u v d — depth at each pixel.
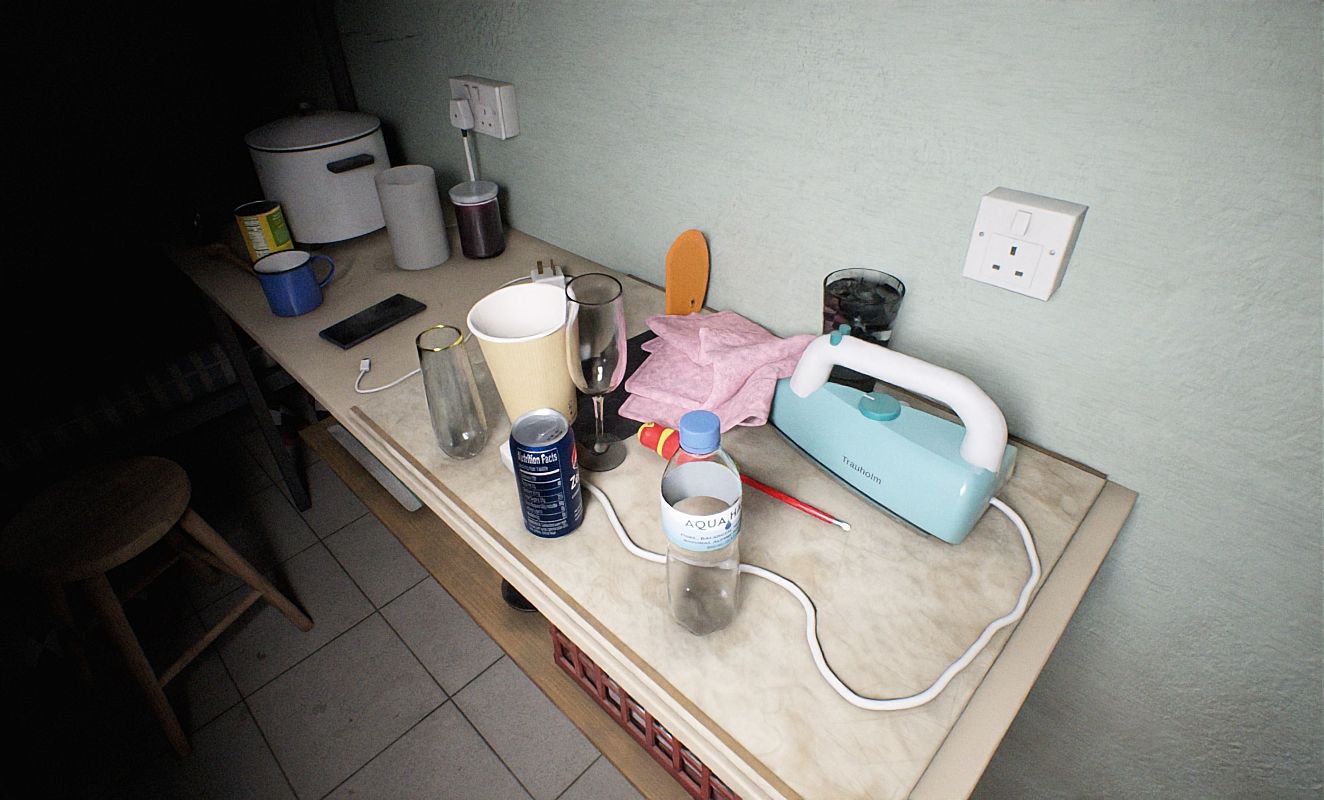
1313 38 0.474
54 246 2.005
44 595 1.217
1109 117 0.583
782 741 0.496
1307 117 0.495
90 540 1.117
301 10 1.604
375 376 0.933
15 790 1.219
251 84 2.067
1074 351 0.689
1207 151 0.545
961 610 0.580
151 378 1.549
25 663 1.386
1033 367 0.727
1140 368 0.652
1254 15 0.491
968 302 0.748
